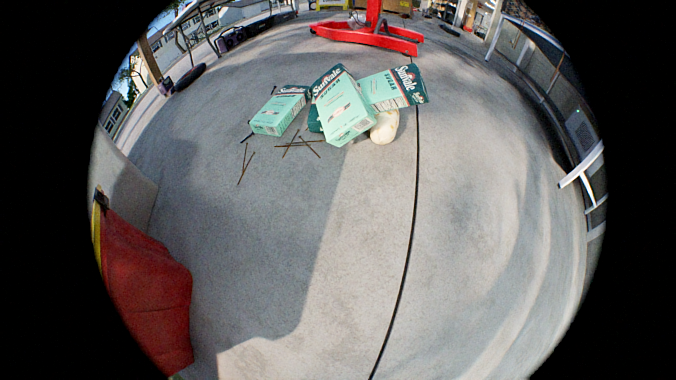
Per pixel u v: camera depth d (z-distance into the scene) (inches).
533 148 16.86
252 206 12.31
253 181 13.18
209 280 9.55
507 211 12.20
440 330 8.44
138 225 8.57
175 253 9.97
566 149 22.12
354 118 10.55
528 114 22.66
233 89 19.91
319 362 7.59
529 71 37.11
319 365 7.46
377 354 7.96
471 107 18.53
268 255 10.88
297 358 7.63
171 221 11.25
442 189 13.07
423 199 12.71
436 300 9.56
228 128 15.98
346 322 9.15
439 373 6.33
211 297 8.95
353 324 9.08
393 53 24.53
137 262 3.27
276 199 12.58
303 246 11.26
